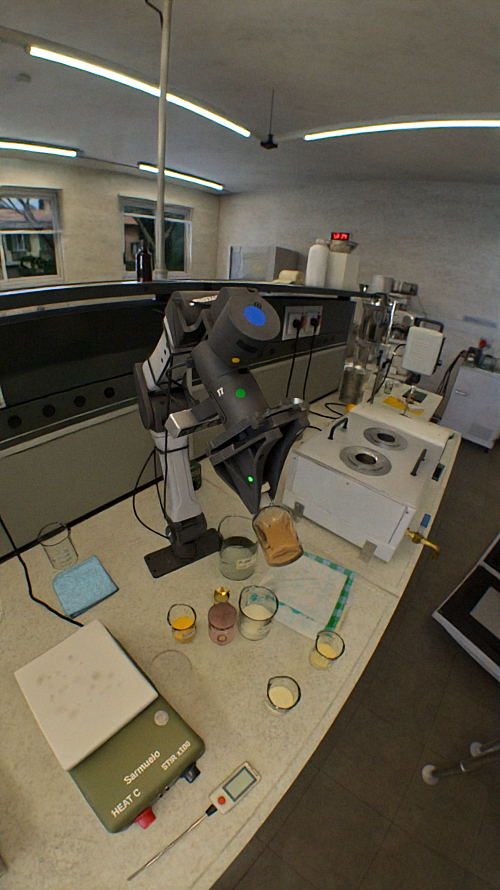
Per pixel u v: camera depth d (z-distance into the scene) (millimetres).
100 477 787
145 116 2021
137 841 258
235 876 571
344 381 1609
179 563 688
